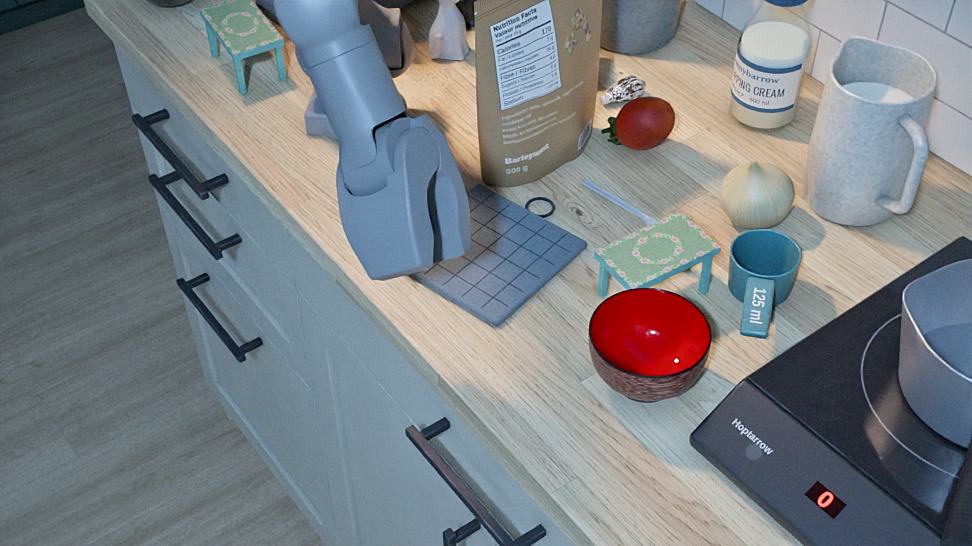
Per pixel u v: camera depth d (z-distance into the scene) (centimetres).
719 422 112.6
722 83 152.5
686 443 115.3
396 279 130.6
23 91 304.6
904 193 126.1
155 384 240.8
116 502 222.5
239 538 216.7
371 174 109.2
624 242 124.8
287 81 154.6
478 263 130.8
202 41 160.6
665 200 138.3
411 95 152.2
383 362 140.9
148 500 222.6
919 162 122.9
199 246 187.1
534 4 129.2
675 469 113.4
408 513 160.8
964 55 133.5
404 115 112.5
